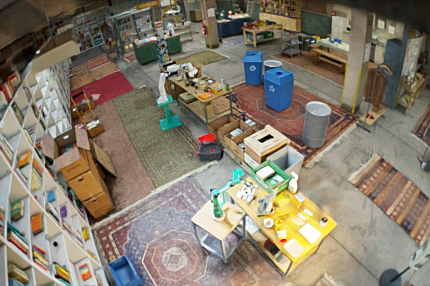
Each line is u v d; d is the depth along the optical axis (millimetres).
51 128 3882
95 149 4075
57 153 2920
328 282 2417
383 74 3583
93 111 6374
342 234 2885
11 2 941
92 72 9383
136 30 10402
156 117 5595
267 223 2391
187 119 5371
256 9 12225
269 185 2697
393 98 4828
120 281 2707
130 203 3738
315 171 3823
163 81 4618
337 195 3392
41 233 1717
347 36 7832
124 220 3490
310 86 6055
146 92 6729
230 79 6718
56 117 4232
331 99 5484
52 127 3904
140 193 3883
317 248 2638
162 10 18770
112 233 3317
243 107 5496
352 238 2802
